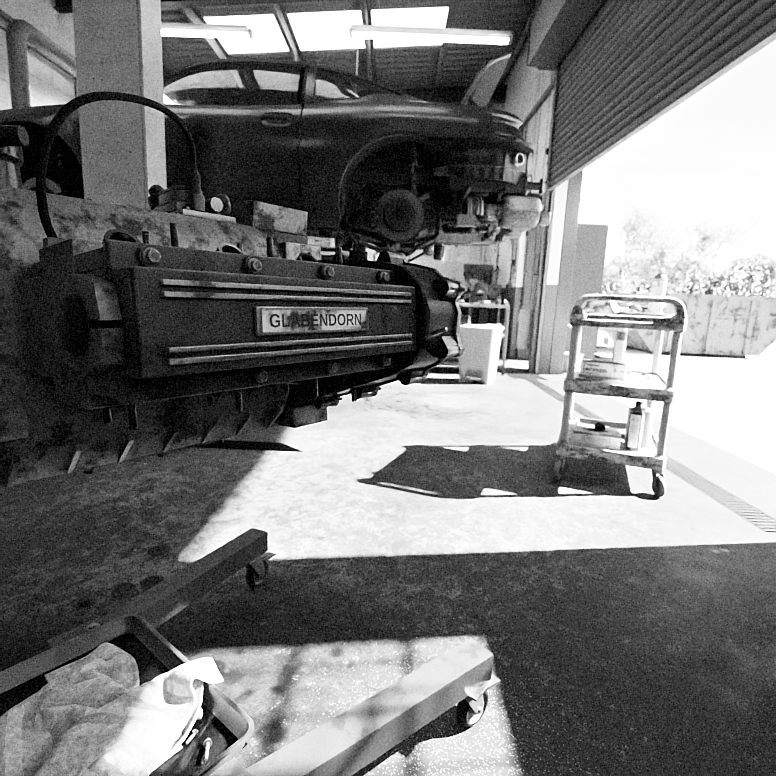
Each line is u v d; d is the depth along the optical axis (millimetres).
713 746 997
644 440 2488
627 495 2315
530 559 1701
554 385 5345
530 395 4711
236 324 415
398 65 8237
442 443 3025
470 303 5775
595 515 2080
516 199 3330
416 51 7755
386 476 2431
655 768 944
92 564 1556
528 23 6743
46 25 5506
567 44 5103
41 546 1648
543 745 985
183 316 378
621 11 4019
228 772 714
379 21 6876
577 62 5033
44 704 766
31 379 520
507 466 2653
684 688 1148
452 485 2349
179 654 902
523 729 1020
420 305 620
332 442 2951
